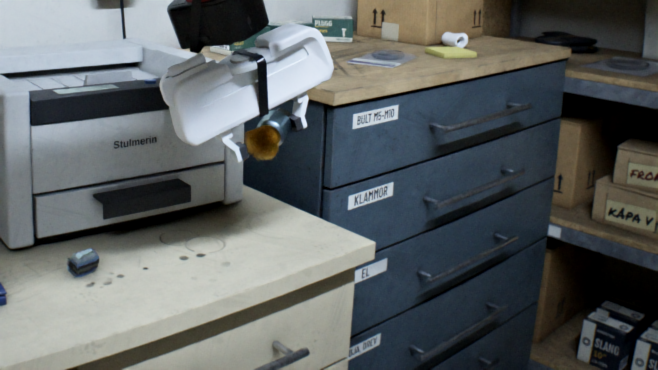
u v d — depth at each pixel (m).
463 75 1.294
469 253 1.385
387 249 1.219
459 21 1.638
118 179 0.953
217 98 0.801
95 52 1.194
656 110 1.852
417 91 1.226
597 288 1.988
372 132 1.160
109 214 0.907
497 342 1.510
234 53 0.853
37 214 0.887
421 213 1.267
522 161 1.476
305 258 0.893
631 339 1.566
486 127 1.371
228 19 0.774
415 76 1.216
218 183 1.041
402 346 1.281
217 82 0.796
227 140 0.816
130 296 0.784
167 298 0.782
